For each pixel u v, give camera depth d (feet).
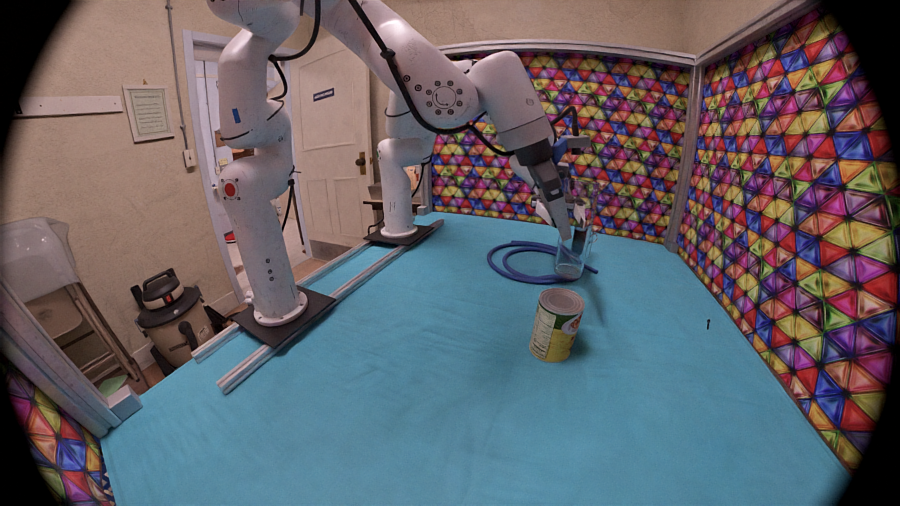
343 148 6.263
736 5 1.755
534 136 1.043
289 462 0.798
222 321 4.212
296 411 1.036
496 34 4.638
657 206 2.781
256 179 1.171
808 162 0.810
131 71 2.501
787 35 0.789
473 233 3.185
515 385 1.229
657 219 2.838
